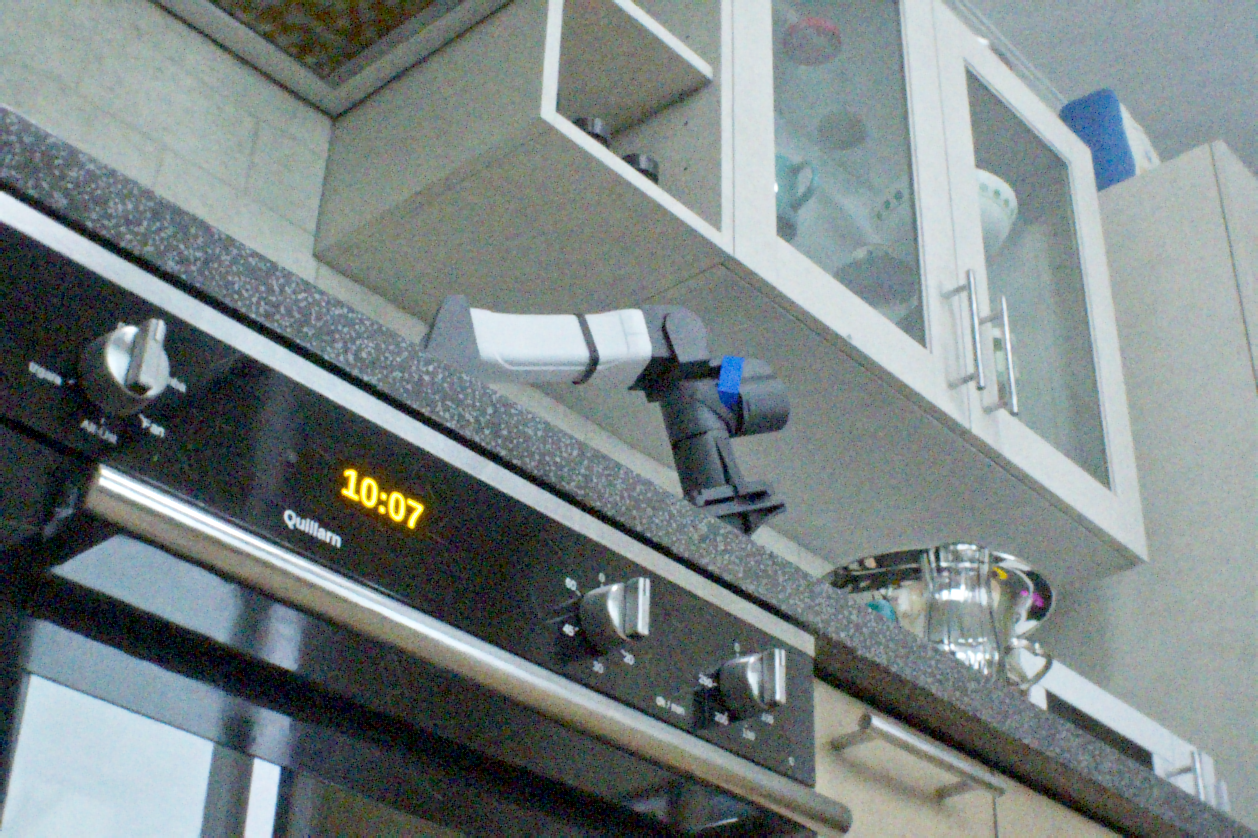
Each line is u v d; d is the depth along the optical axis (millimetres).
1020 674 1655
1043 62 3404
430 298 1875
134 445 777
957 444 2095
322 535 844
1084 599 2509
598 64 1897
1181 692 2341
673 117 1936
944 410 2035
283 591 741
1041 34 3338
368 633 772
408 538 887
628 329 1679
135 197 828
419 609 878
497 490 951
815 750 1166
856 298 1965
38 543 722
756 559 1117
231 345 840
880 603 1252
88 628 727
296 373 866
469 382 966
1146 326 2631
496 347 1616
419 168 1737
